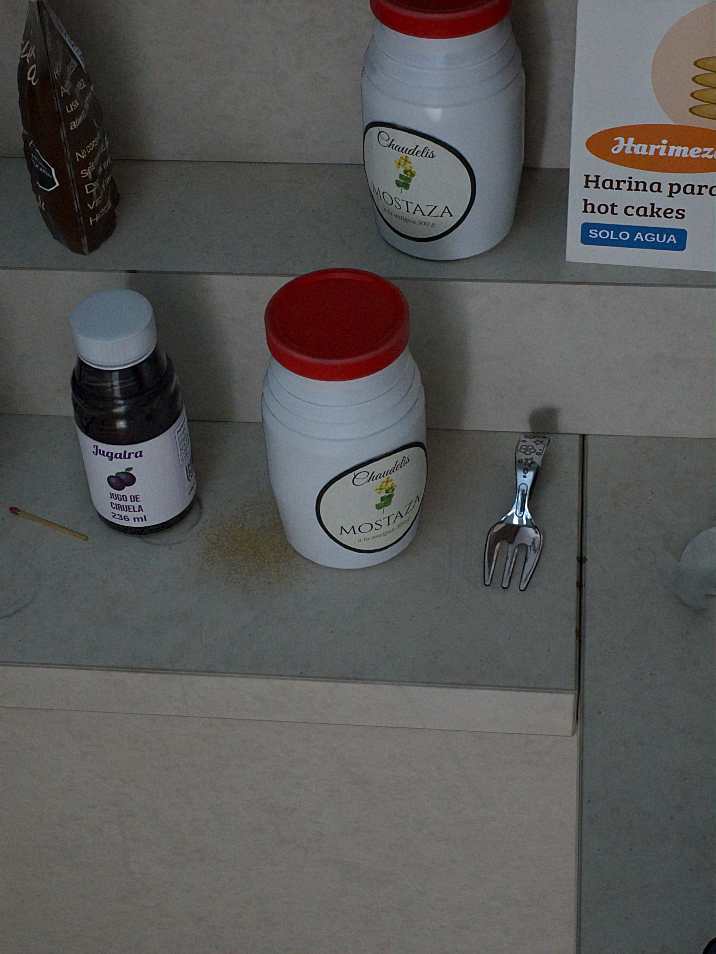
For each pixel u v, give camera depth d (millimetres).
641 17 861
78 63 960
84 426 952
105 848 1094
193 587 975
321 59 995
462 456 1035
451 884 1084
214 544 996
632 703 908
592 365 1003
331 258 986
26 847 1102
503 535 986
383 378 896
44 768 1038
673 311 969
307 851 1074
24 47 951
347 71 999
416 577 973
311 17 976
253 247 996
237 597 969
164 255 995
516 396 1025
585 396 1020
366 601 963
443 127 908
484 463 1030
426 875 1080
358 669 931
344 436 900
